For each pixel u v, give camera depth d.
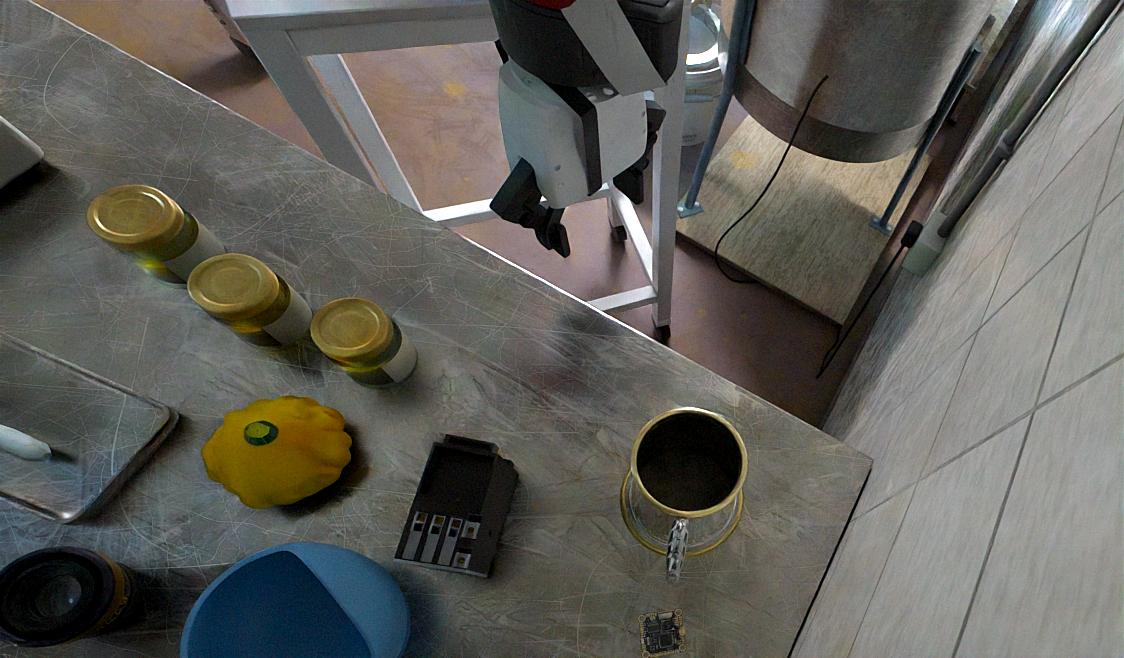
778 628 0.538
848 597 0.458
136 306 0.430
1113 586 0.180
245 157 0.486
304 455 0.412
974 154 1.403
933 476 0.411
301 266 0.480
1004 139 0.827
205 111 0.484
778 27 1.077
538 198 0.450
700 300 1.549
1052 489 0.246
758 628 0.532
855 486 0.605
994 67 2.262
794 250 1.652
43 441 0.386
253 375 0.446
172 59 1.249
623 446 0.535
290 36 0.527
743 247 1.598
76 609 0.346
